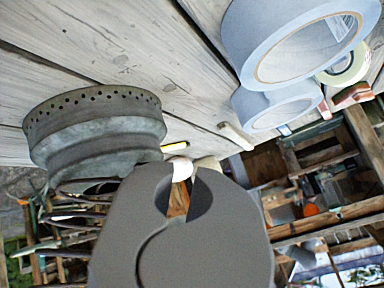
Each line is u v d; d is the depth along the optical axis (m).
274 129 0.613
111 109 0.240
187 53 0.239
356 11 0.177
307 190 2.258
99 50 0.200
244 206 0.127
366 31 0.208
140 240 0.094
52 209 3.515
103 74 0.229
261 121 0.391
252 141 0.654
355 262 4.800
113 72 0.231
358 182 3.100
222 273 0.087
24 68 0.192
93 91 0.239
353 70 0.273
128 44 0.204
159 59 0.234
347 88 0.477
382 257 4.656
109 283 0.076
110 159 0.240
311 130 1.845
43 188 3.116
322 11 0.165
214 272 0.087
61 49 0.187
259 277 0.088
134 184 0.128
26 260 6.706
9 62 0.182
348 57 0.358
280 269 3.362
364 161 2.245
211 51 0.253
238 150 0.706
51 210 3.398
